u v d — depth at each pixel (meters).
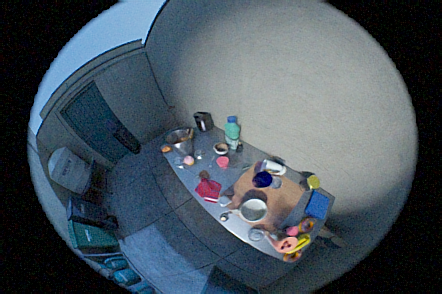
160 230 0.700
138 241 0.446
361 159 0.121
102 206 0.686
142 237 0.532
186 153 0.604
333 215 0.285
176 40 0.320
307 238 0.135
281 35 0.098
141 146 1.953
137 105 1.381
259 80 0.302
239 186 0.440
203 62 0.398
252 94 0.377
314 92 0.187
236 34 0.169
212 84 0.501
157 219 0.824
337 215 0.246
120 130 1.288
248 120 0.516
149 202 1.007
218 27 0.158
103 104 0.840
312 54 0.097
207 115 0.677
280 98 0.298
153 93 1.474
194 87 0.655
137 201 0.988
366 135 0.088
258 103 0.391
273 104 0.340
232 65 0.319
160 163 1.547
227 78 0.398
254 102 0.402
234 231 0.277
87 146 0.783
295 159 0.426
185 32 0.232
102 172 1.235
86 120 0.642
